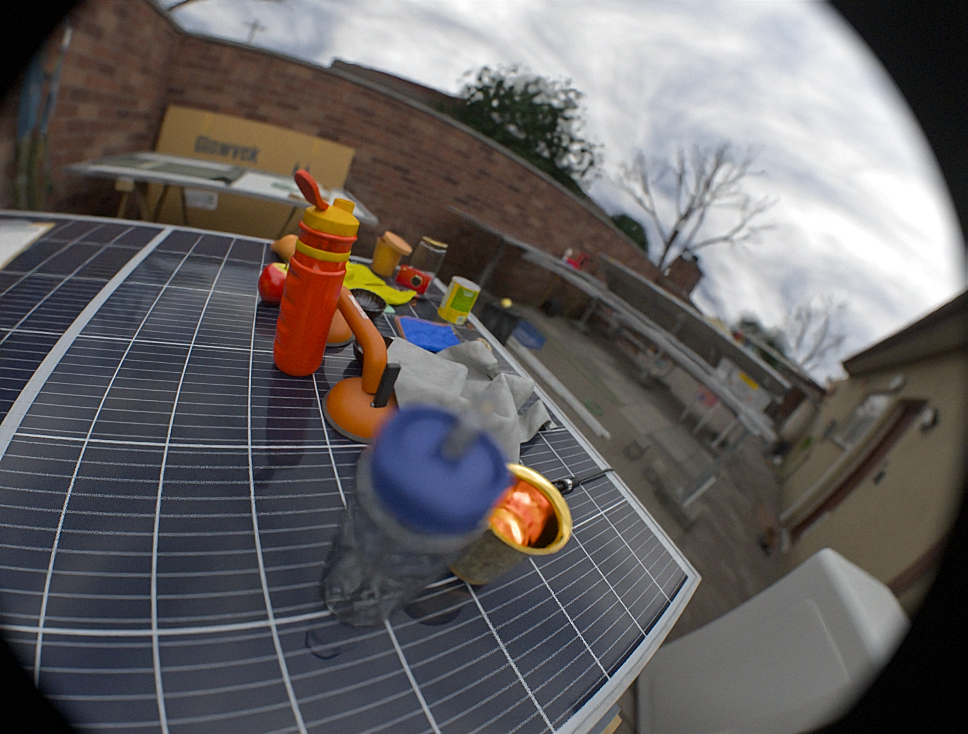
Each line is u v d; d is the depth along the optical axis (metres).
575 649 0.240
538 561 0.327
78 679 0.066
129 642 0.106
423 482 0.119
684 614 1.142
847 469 1.965
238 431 0.305
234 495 0.246
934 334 1.036
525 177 3.541
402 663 0.189
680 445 3.035
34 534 0.107
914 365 1.460
